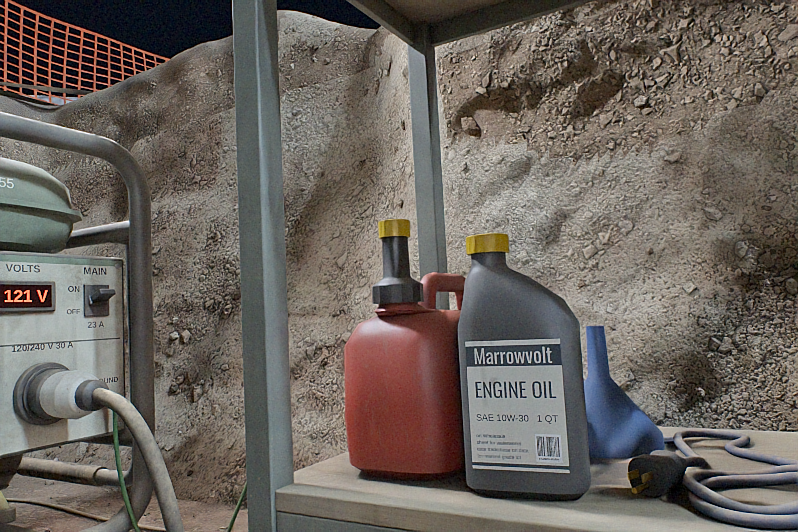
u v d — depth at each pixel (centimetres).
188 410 151.0
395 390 61.5
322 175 166.4
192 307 168.9
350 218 155.4
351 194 158.7
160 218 191.5
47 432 72.4
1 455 68.0
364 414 63.1
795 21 88.3
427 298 70.6
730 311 90.5
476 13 97.6
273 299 63.2
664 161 98.6
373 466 62.5
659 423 91.9
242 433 138.6
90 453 157.2
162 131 208.7
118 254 202.8
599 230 103.1
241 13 65.7
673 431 78.9
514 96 110.5
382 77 155.5
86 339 77.6
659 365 94.3
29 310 71.3
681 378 92.2
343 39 171.3
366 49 165.5
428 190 98.2
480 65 111.7
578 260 104.5
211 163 190.6
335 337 137.9
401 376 61.3
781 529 43.9
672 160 97.8
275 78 66.5
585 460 53.2
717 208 93.3
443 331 62.5
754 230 90.0
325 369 135.6
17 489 147.9
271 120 65.3
